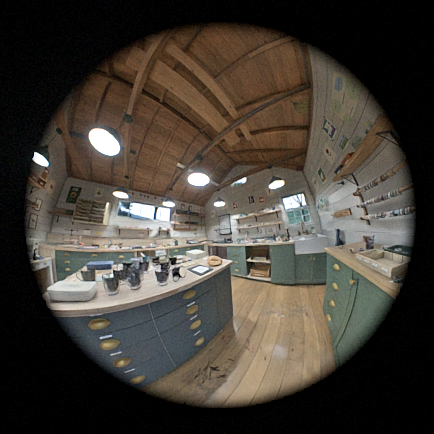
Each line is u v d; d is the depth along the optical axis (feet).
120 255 3.149
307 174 4.278
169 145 5.313
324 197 3.018
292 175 5.487
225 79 1.421
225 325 1.913
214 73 1.190
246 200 8.202
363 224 0.859
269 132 3.432
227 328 1.773
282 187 6.031
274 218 6.278
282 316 1.770
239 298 3.445
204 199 12.081
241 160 8.630
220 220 10.131
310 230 4.374
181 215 9.249
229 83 1.582
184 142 5.719
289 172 5.650
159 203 7.581
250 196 7.952
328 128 1.083
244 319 2.098
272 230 6.259
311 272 2.857
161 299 0.989
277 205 6.220
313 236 3.930
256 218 7.295
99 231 3.267
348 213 1.462
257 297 3.281
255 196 7.613
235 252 6.213
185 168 5.107
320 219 3.902
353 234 1.269
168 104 2.964
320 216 3.854
